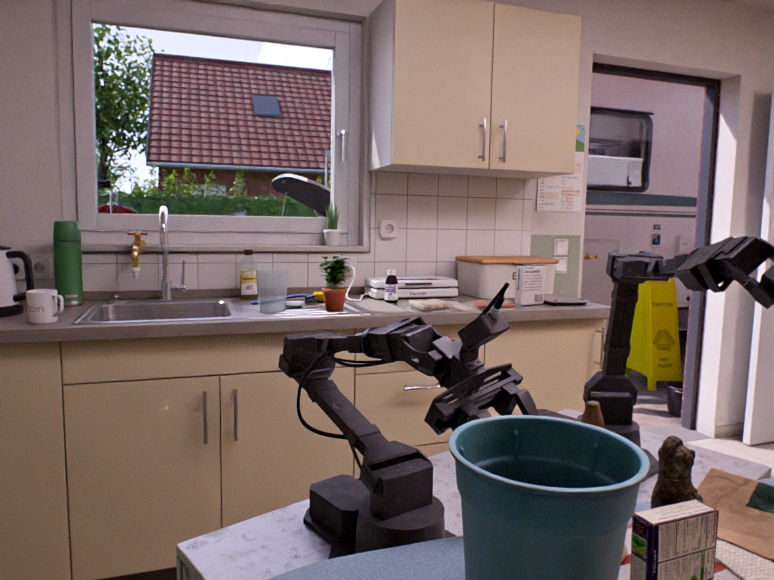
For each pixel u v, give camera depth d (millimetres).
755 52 3146
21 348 1630
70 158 2185
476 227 2687
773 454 3103
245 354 1839
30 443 1662
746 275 718
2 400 1628
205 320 1793
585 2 2764
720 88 3253
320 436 1950
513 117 2341
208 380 1810
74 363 1679
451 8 2207
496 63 2292
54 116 2092
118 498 1758
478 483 447
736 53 3102
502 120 2327
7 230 2081
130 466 1760
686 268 805
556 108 2402
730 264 730
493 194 2698
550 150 2414
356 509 865
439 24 2198
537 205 2784
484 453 550
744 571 567
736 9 3072
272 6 2329
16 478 1660
